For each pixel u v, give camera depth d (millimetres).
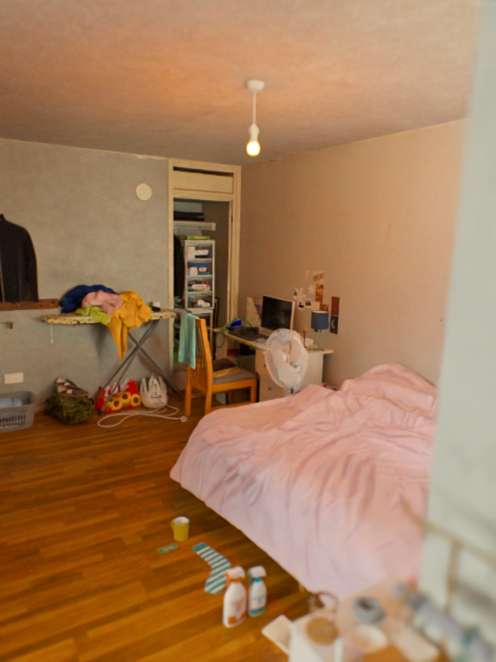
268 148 4061
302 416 2872
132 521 2830
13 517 2834
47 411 4514
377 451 2568
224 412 3073
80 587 2293
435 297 3179
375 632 1357
